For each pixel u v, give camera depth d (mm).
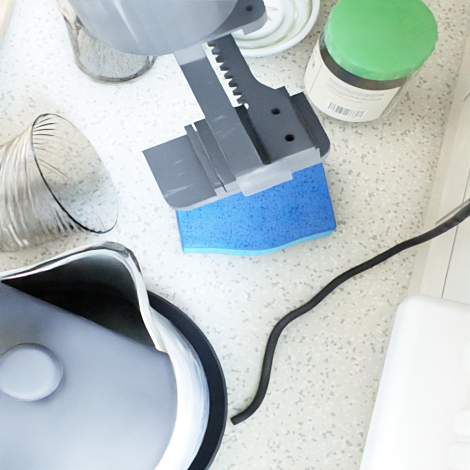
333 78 531
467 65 611
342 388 549
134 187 574
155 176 296
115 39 277
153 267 561
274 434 538
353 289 566
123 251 347
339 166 588
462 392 383
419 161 593
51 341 326
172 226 569
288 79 603
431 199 585
